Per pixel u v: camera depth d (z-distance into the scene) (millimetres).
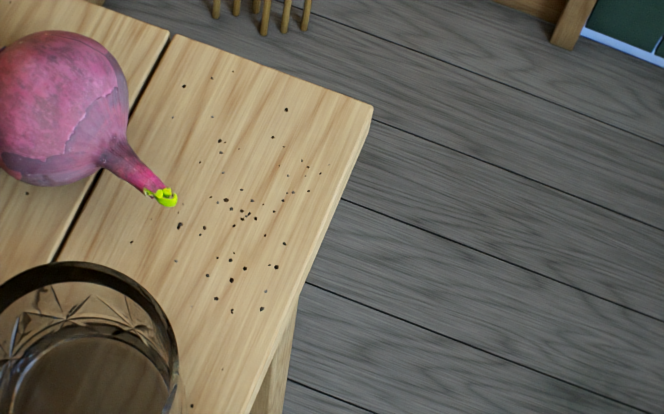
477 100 1567
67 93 492
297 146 566
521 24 1622
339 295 1445
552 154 1543
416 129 1542
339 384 1395
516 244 1486
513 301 1455
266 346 525
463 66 1587
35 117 489
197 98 573
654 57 1621
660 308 1465
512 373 1417
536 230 1496
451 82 1575
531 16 1640
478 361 1420
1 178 548
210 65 581
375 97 1557
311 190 557
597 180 1532
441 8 1623
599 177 1534
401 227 1484
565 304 1458
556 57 1605
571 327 1446
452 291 1454
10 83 491
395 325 1431
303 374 1397
